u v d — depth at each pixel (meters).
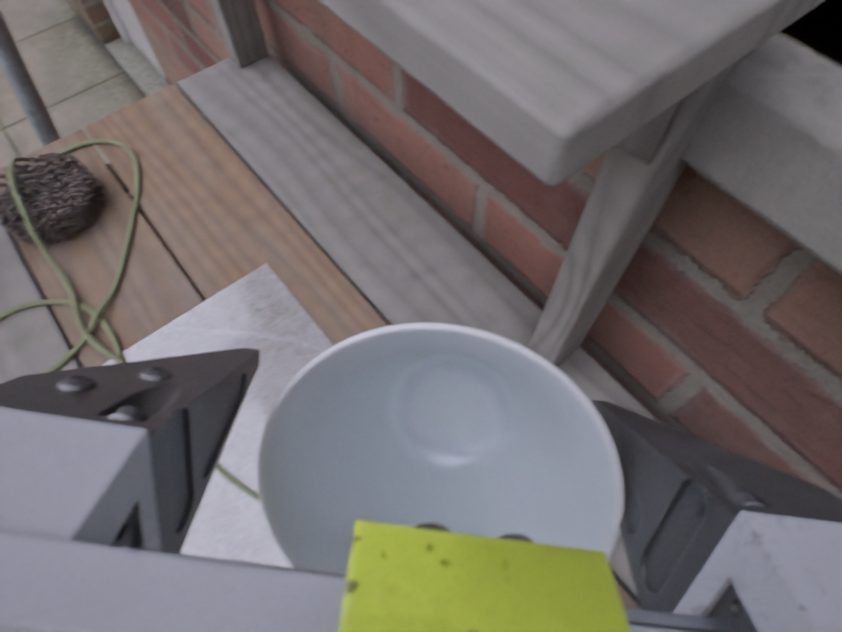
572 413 0.124
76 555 0.059
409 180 0.560
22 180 0.487
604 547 0.127
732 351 0.331
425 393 0.180
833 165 0.189
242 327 0.451
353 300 0.464
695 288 0.326
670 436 0.125
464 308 0.460
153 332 0.451
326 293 0.468
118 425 0.078
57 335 0.450
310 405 0.136
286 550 0.140
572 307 0.342
